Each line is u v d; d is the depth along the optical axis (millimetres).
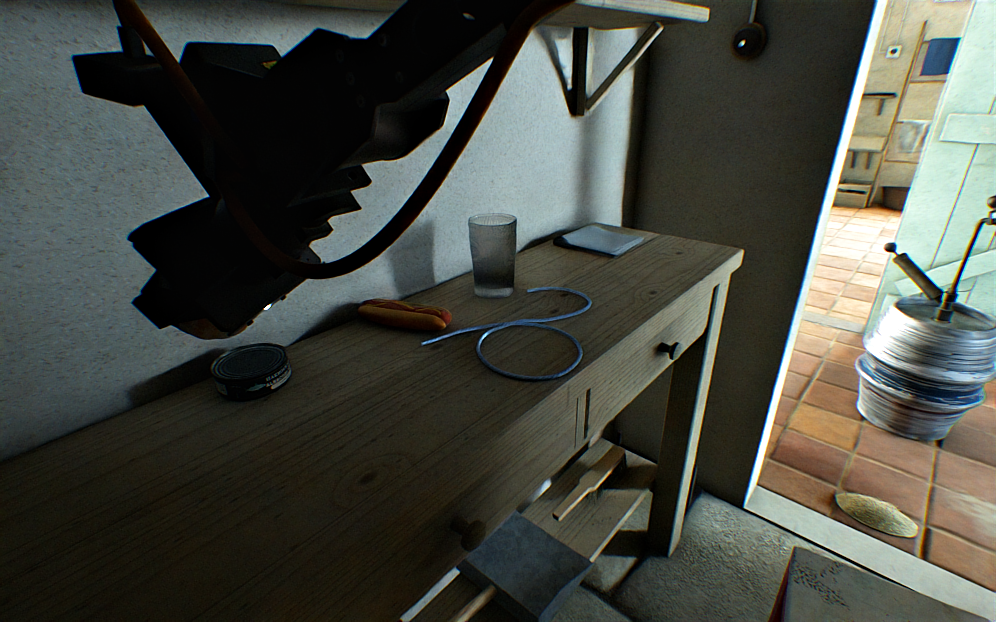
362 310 746
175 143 329
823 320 2595
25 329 492
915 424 1735
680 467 1222
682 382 1137
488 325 733
